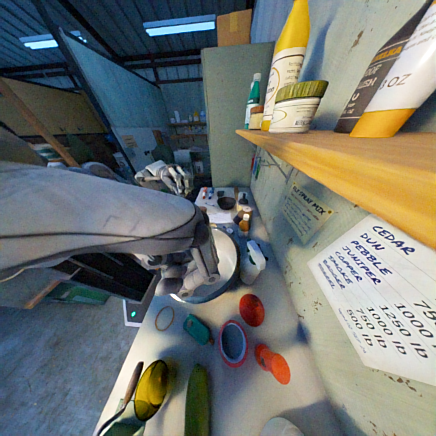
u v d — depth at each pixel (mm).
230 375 295
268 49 633
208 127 897
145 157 2424
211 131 914
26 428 666
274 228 573
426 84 84
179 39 2300
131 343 919
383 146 69
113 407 266
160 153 2647
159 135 2886
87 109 3229
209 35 2240
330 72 270
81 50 1353
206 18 1641
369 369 190
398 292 159
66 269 495
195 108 3152
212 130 909
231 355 321
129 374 302
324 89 174
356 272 210
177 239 57
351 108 152
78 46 1326
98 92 1536
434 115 133
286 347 329
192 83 2831
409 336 149
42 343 937
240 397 270
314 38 322
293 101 182
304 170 85
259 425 244
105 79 1621
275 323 369
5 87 605
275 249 558
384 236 173
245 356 289
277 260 535
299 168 91
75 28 2116
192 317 369
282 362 218
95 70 1498
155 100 2740
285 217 467
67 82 2987
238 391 277
